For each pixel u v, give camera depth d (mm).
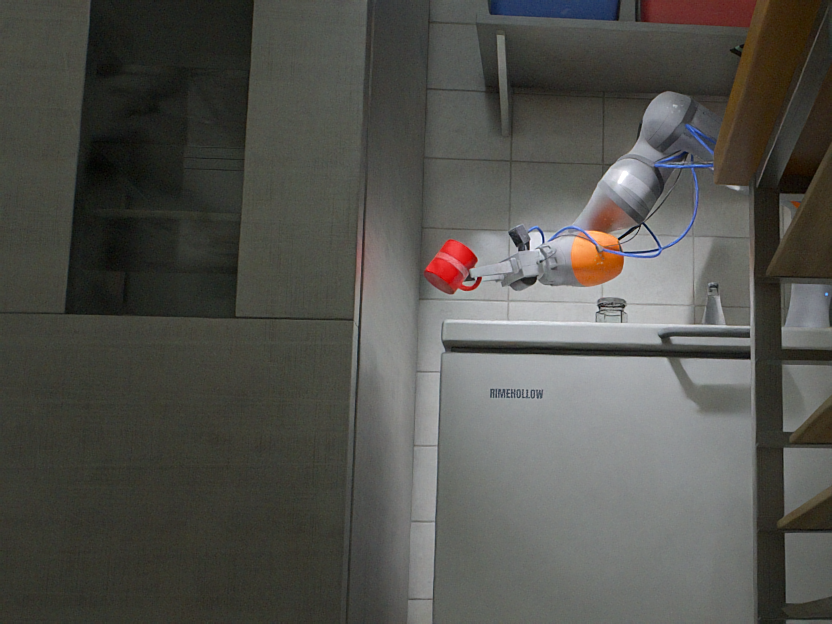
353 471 2420
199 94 2655
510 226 3468
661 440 2704
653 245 3503
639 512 2673
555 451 2675
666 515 2678
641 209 3001
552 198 3494
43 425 2308
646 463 2692
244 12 3167
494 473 2653
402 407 3087
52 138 2401
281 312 2391
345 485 2350
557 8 3245
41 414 2311
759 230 1839
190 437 2333
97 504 2295
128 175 3217
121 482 2306
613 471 2682
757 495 1772
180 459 2325
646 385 2721
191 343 2363
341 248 2425
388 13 2769
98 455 2310
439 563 2609
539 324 2707
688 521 2681
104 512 2294
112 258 2760
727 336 2701
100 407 2325
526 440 2673
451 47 3537
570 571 2636
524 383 2693
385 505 2827
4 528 2270
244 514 2320
